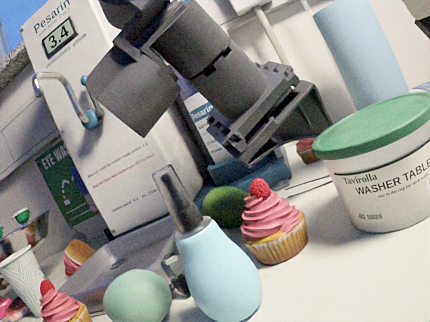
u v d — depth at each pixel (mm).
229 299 222
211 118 340
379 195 234
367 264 222
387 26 682
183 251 231
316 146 279
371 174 230
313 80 748
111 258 570
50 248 996
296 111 315
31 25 537
